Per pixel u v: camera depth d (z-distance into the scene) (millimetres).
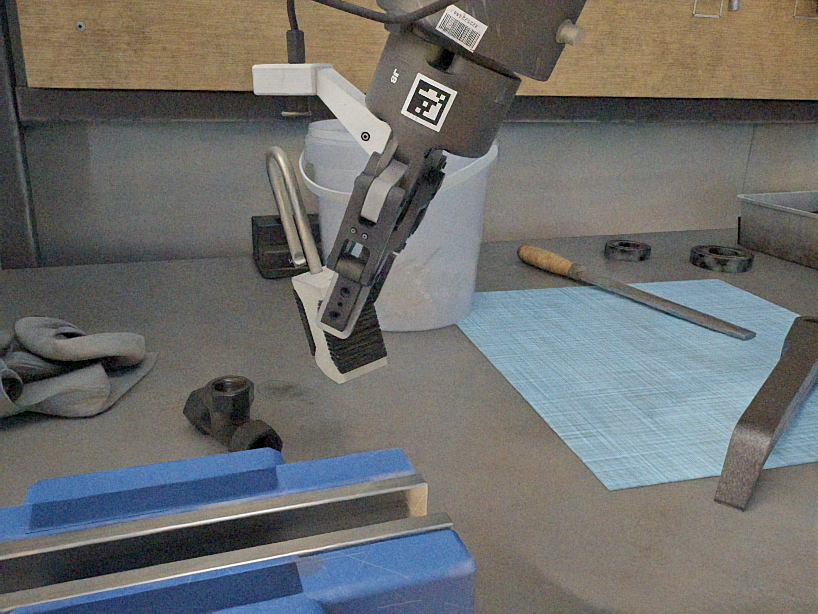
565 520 413
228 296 777
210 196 1046
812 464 480
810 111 1181
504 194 1204
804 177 1411
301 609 171
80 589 175
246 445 438
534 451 485
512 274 891
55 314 708
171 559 201
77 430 494
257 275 854
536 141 1193
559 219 1255
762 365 635
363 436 498
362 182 345
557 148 1210
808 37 1089
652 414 539
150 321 698
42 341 563
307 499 213
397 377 592
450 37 330
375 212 350
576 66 977
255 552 190
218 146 1028
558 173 1226
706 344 679
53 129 952
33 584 190
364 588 179
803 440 508
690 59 1033
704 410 548
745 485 431
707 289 849
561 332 698
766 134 1346
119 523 200
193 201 1041
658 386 586
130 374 578
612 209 1286
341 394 559
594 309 767
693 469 466
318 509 212
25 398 525
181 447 477
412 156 366
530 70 347
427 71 350
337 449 480
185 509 207
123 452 469
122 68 796
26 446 472
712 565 379
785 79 1100
